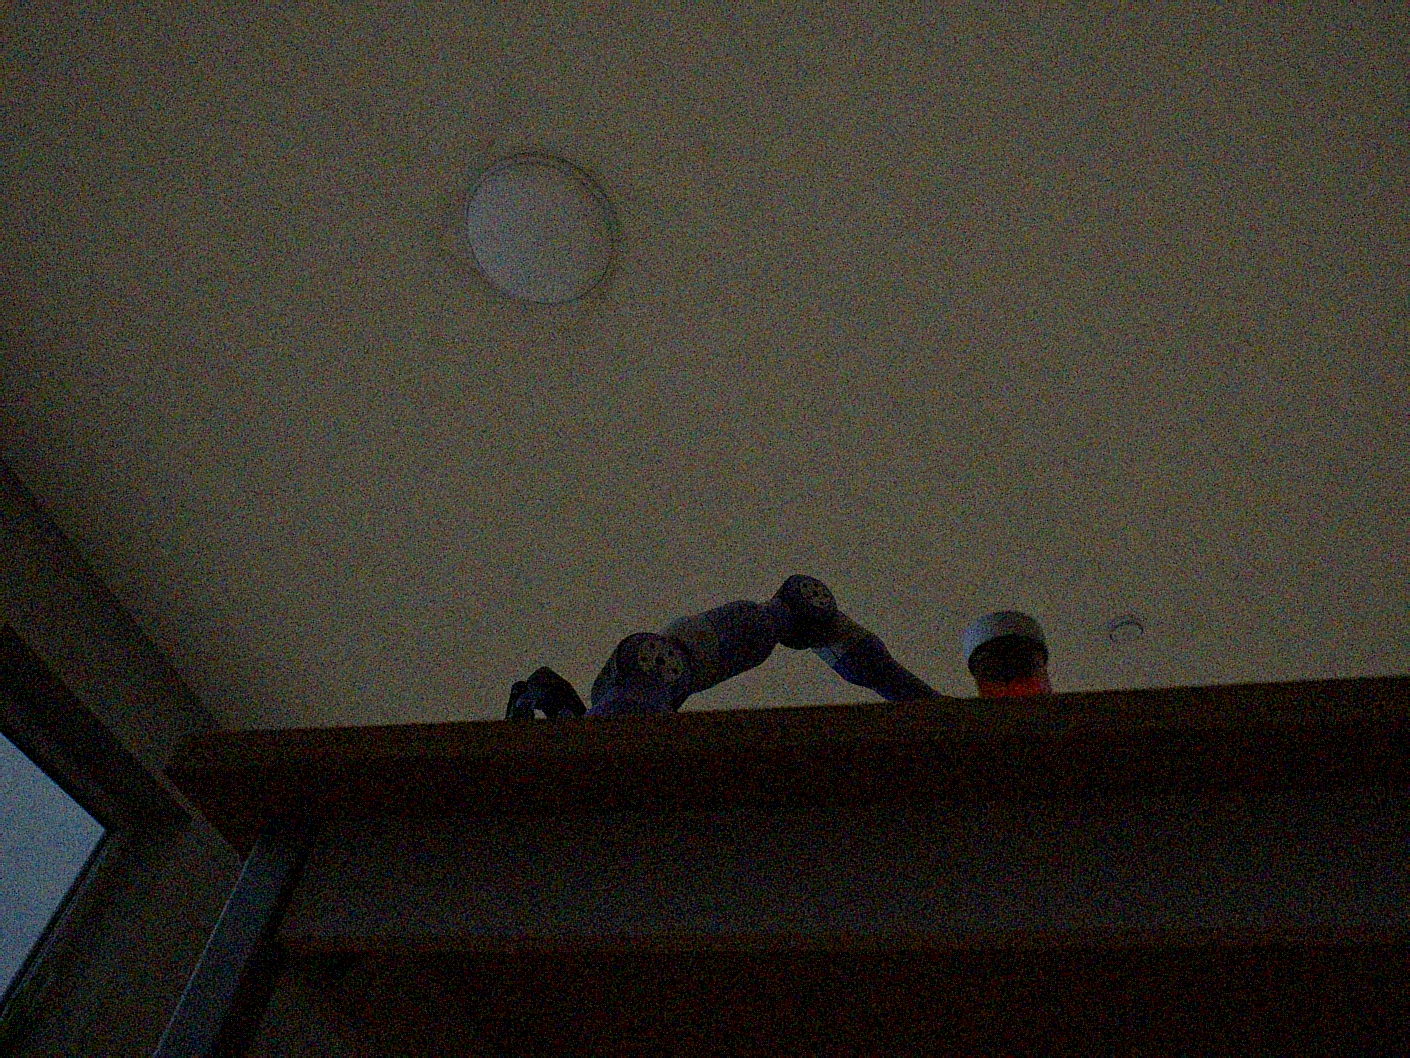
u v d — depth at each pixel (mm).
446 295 2361
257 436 2706
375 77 2019
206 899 3542
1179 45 1870
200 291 2399
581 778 487
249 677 3475
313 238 2280
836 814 483
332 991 543
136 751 3261
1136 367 2362
